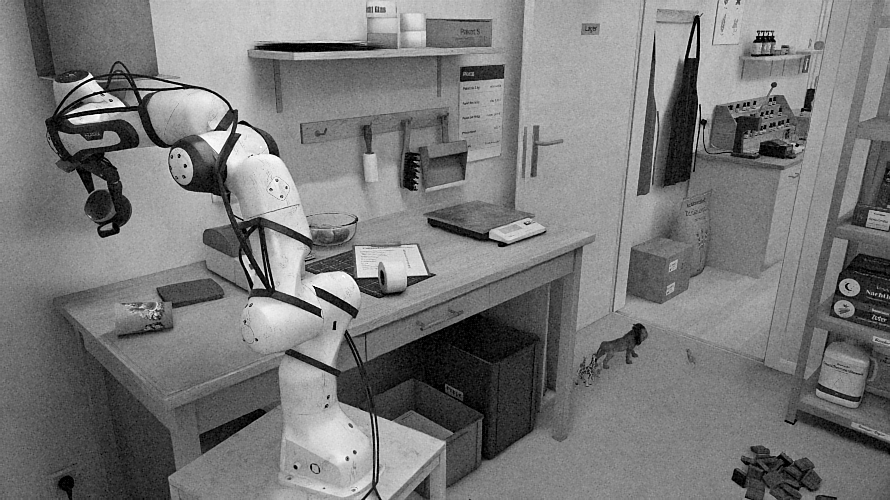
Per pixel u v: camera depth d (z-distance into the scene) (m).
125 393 2.025
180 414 1.385
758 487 2.371
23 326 1.774
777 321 3.167
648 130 3.904
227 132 1.222
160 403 1.333
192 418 1.407
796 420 2.790
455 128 2.791
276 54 1.931
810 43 5.687
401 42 2.297
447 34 2.333
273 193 1.163
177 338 1.569
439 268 2.035
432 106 2.664
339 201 2.441
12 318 1.751
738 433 2.715
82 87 1.399
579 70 3.024
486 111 2.898
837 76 2.771
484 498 2.331
